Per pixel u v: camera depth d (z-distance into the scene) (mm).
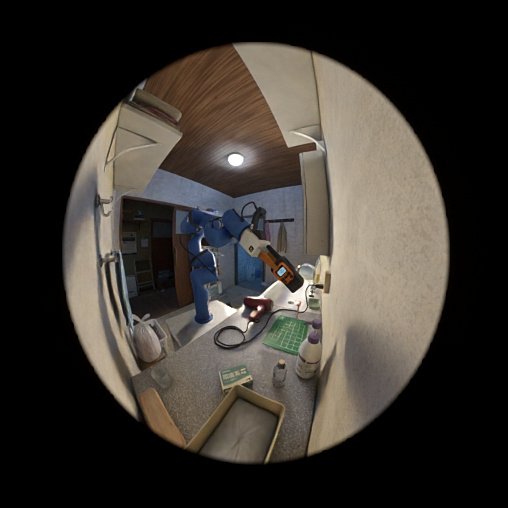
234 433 107
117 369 137
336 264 360
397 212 59
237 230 413
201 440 83
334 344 217
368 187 107
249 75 447
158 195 1521
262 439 100
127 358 293
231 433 107
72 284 66
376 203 92
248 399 180
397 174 50
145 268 2456
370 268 111
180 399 182
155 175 1410
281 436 122
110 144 194
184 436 101
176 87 432
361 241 145
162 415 114
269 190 2700
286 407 188
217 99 625
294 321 572
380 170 73
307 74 195
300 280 324
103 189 251
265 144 1244
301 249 2434
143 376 202
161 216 2781
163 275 2716
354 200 167
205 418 152
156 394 153
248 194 2998
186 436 102
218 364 324
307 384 244
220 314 749
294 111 366
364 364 75
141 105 194
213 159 1503
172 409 150
